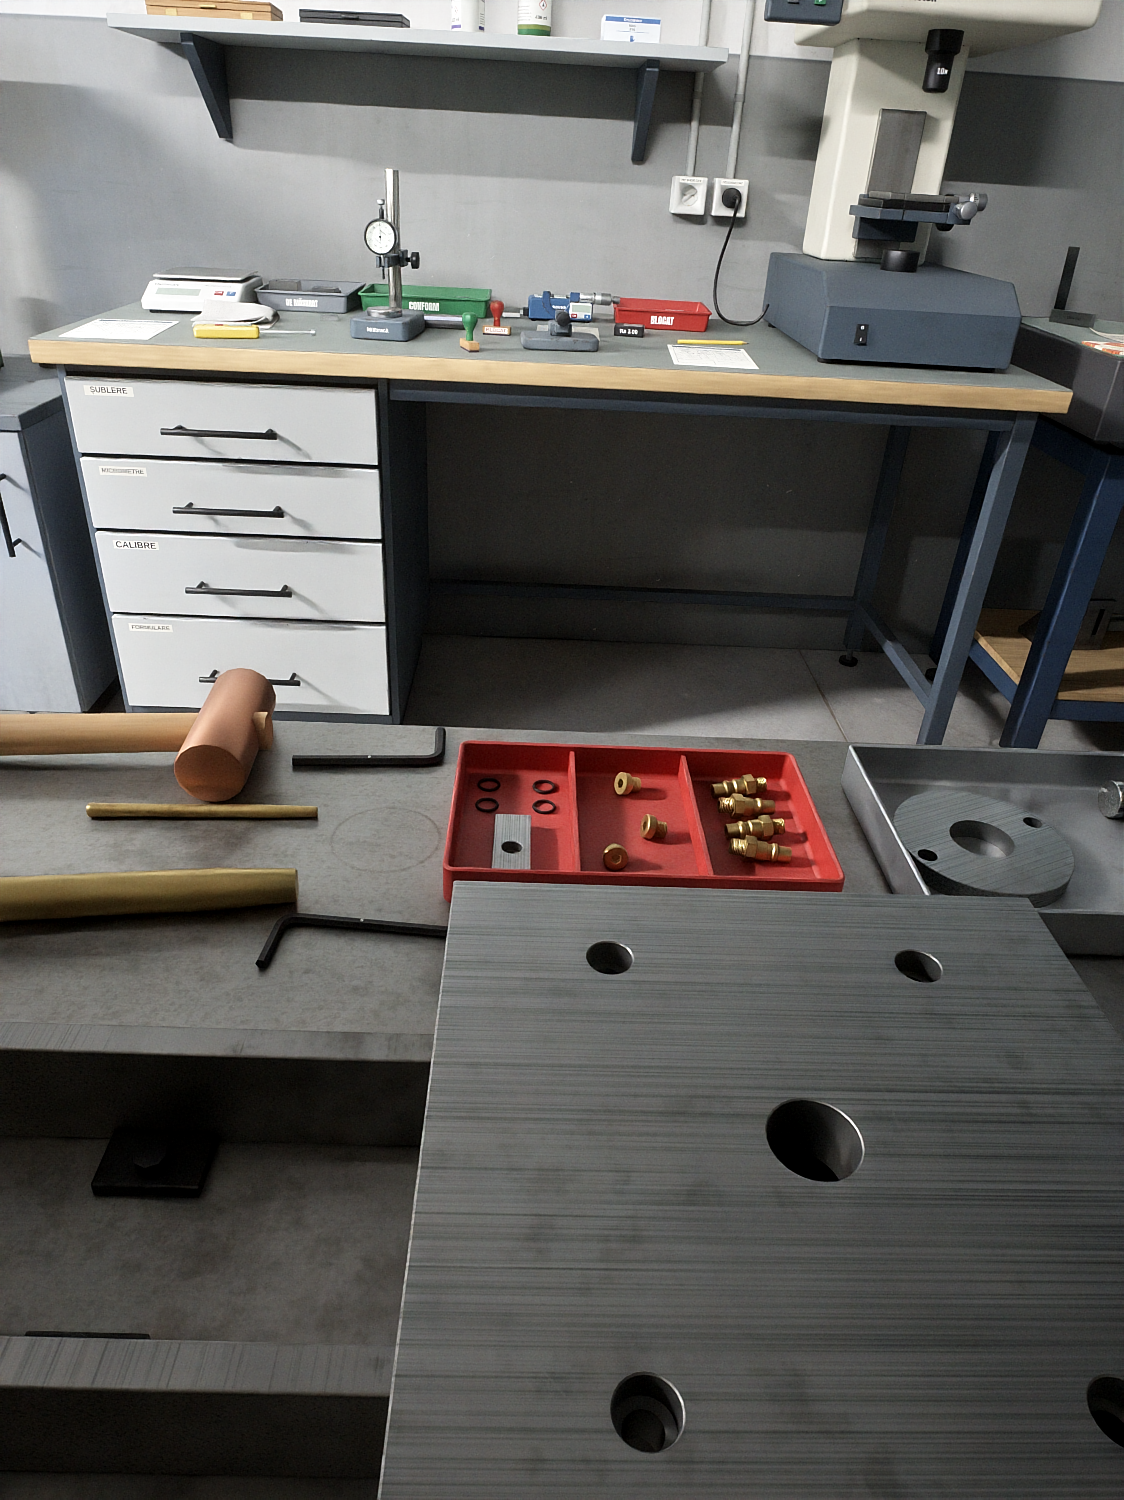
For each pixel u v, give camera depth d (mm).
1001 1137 306
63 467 1963
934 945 383
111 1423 264
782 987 359
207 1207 354
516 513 2510
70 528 2004
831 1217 280
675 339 1940
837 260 1996
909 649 2725
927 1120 311
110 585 1860
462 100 2042
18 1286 326
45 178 2105
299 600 1881
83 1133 374
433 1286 257
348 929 486
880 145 1872
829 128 1956
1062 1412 237
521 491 2480
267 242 2178
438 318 1932
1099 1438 232
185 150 2082
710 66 1899
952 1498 220
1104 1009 464
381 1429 267
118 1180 355
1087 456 1896
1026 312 2271
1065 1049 339
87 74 2008
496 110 2053
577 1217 276
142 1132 373
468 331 1684
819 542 2559
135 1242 341
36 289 2220
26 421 1792
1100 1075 330
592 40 1789
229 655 1940
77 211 2140
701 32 1970
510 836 539
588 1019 341
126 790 581
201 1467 278
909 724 2378
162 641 1923
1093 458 1867
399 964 467
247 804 562
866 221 1905
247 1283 331
